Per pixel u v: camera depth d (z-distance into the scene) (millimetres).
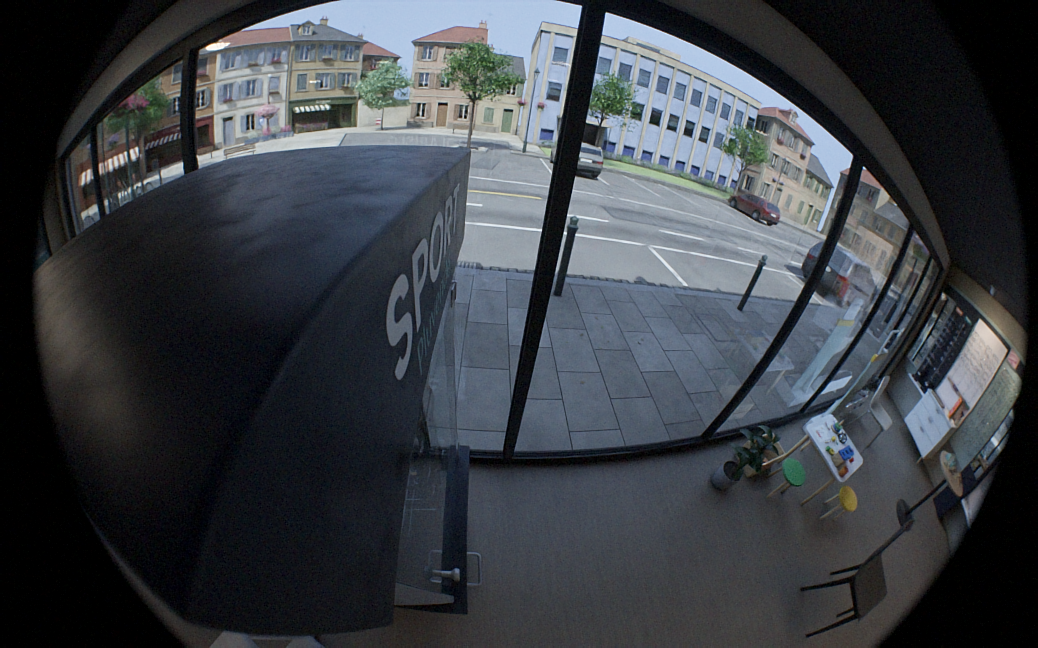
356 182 188
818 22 373
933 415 1145
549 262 971
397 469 144
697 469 1736
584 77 673
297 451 53
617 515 1447
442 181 238
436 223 235
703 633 697
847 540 880
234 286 68
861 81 487
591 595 1006
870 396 2385
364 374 104
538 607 938
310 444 60
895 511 824
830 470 1200
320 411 68
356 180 193
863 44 297
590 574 1117
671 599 940
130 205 126
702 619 782
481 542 1233
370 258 105
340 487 73
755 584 892
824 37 424
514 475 1634
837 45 410
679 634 729
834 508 1082
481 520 1348
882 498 1042
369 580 74
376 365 118
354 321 94
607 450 1779
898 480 1110
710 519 1380
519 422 1437
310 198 149
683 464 1777
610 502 1524
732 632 643
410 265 169
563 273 3370
